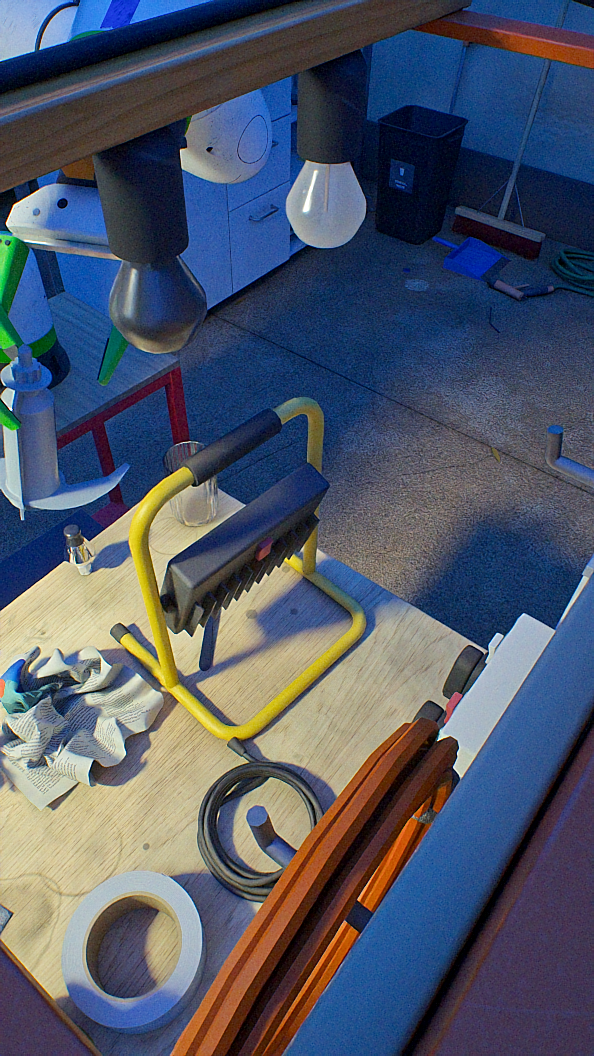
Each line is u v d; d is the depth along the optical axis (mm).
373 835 225
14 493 543
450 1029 86
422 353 2664
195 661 803
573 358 2652
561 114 2942
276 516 667
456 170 3365
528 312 2859
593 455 2297
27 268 1132
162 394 2490
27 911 631
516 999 88
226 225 2571
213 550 635
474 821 122
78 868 656
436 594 1924
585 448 2319
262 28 268
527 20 2811
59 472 570
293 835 677
